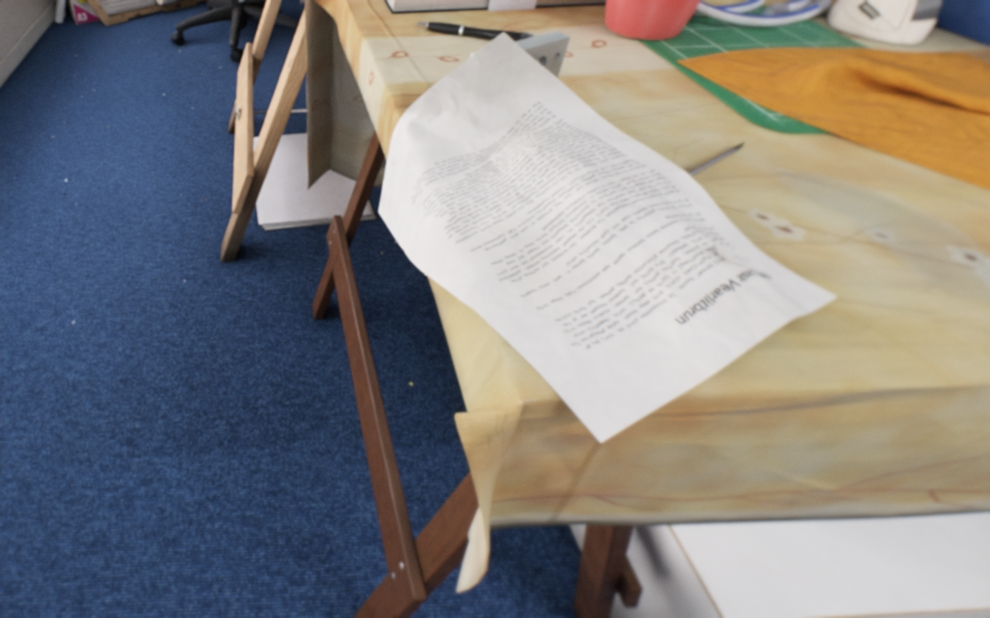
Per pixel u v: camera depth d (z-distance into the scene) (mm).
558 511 369
